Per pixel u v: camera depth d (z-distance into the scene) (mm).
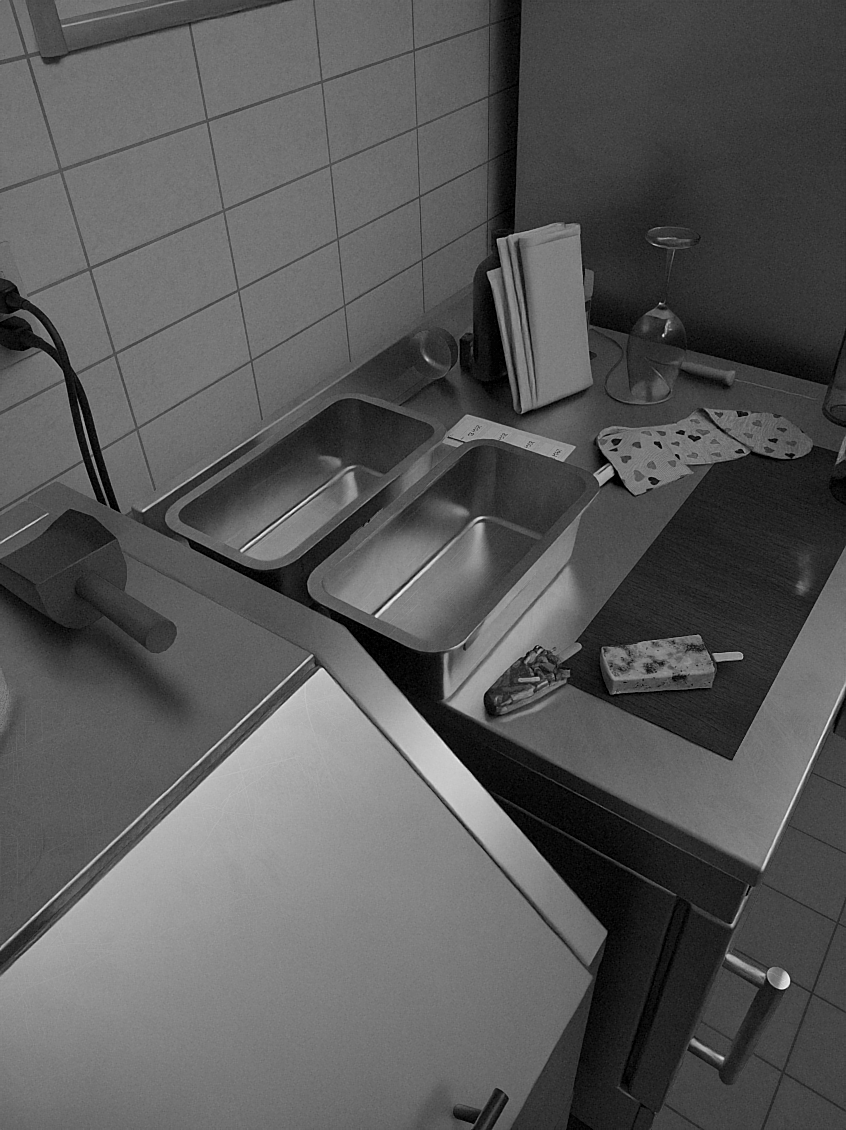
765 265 1287
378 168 1255
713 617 922
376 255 1322
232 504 999
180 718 667
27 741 656
